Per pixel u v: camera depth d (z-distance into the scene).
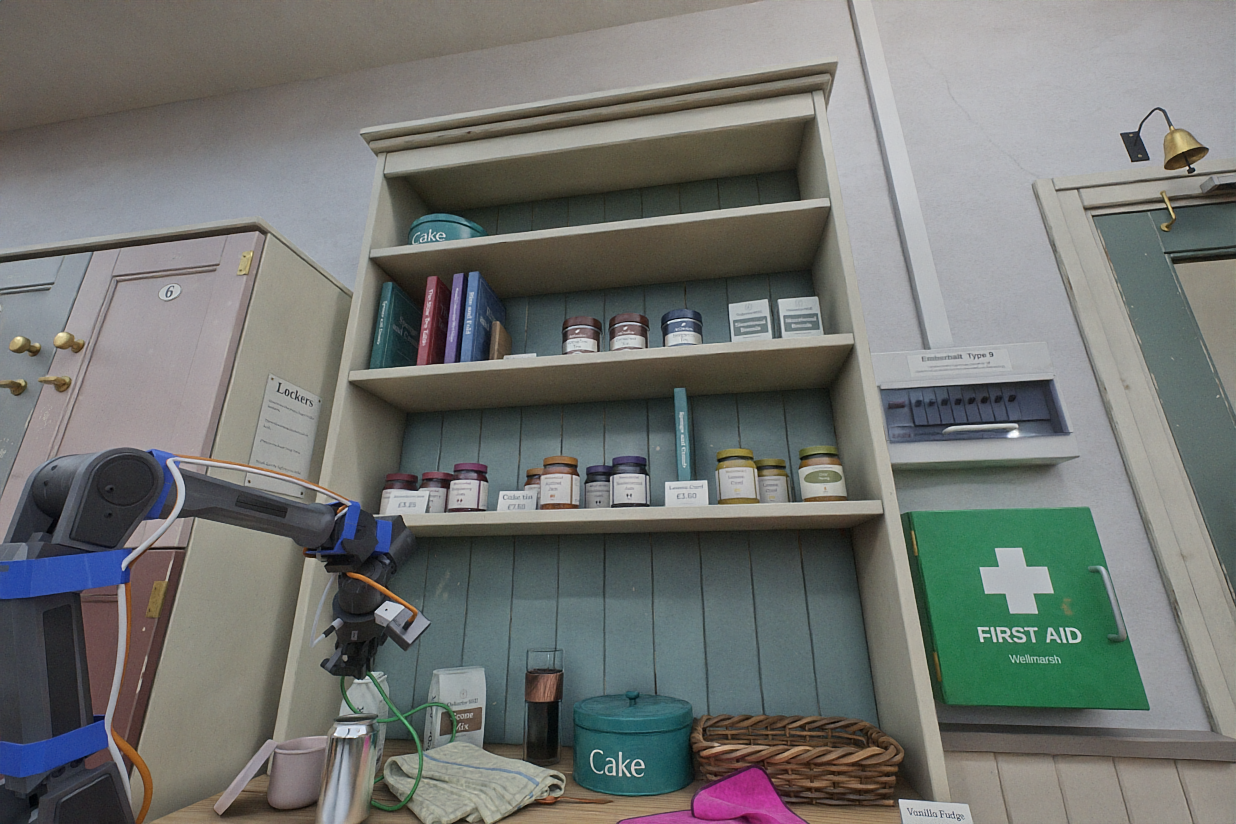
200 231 1.033
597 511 0.948
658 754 0.818
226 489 0.564
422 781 0.798
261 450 0.984
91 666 0.786
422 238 1.258
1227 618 0.995
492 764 0.829
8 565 0.414
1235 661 0.972
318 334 1.155
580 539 1.166
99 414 0.941
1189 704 0.973
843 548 1.072
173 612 0.808
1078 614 0.935
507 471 1.247
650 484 1.181
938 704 1.036
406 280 1.324
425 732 0.966
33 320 1.047
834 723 0.937
